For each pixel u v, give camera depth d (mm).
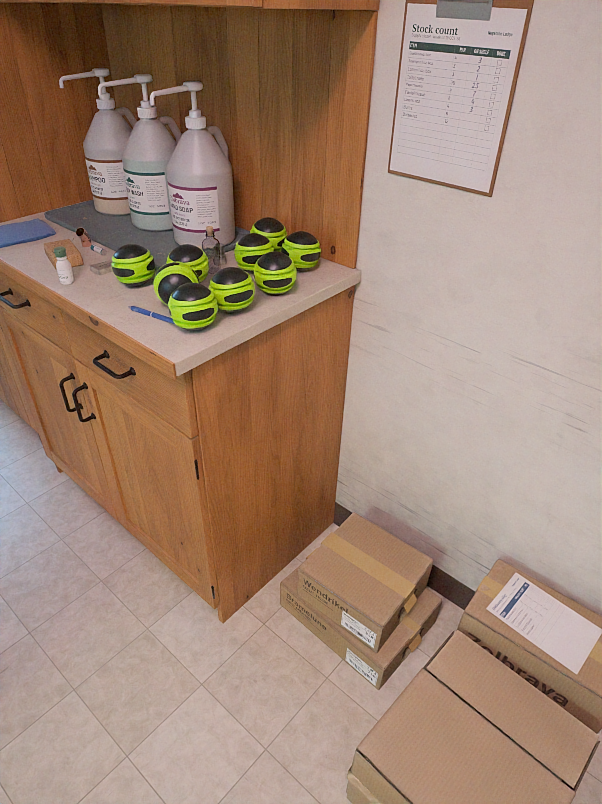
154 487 1355
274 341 1143
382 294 1253
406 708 1090
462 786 980
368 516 1673
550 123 866
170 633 1485
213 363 1026
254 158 1306
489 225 1012
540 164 905
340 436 1576
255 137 1274
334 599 1342
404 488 1504
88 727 1284
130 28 1384
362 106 1058
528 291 1019
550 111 859
